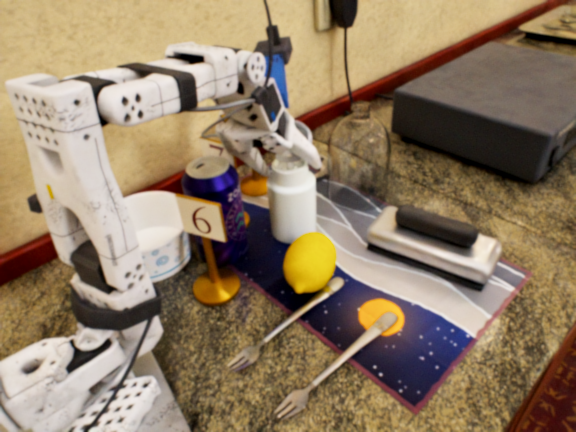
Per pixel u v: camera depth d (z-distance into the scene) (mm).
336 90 797
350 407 365
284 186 488
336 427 352
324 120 783
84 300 340
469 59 777
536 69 723
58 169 275
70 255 318
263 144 439
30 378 300
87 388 328
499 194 592
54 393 307
